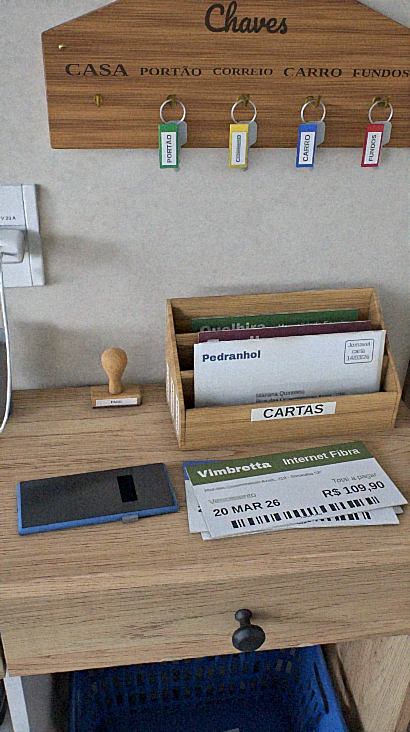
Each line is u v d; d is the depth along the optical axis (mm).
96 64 682
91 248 797
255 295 805
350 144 761
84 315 841
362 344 784
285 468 740
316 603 697
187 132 729
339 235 833
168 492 698
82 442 779
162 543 650
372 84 730
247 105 695
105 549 642
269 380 778
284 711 1204
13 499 695
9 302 818
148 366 893
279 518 675
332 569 672
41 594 619
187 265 826
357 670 1010
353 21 694
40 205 762
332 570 673
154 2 660
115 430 800
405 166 799
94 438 786
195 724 1179
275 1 675
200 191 780
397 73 728
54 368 875
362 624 726
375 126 735
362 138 759
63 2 662
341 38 701
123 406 841
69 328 848
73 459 753
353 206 816
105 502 683
